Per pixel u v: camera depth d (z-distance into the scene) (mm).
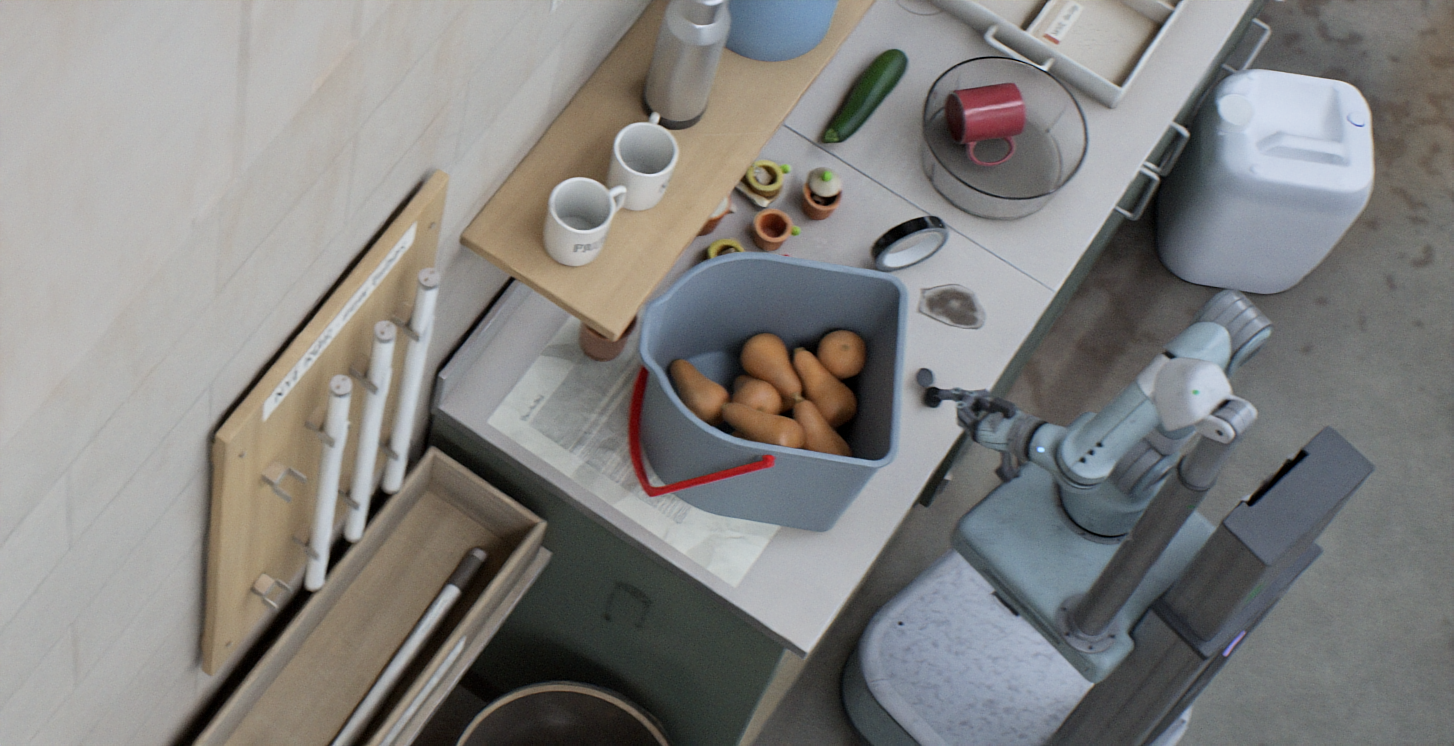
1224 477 5209
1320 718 4980
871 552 4154
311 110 3016
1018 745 4696
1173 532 3844
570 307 3829
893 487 4205
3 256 2507
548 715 4581
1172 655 4117
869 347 4176
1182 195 5289
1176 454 4105
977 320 4343
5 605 3080
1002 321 4343
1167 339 5349
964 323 4340
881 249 4312
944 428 4253
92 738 3722
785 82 4002
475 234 3877
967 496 5187
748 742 4841
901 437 4245
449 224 3795
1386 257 5441
